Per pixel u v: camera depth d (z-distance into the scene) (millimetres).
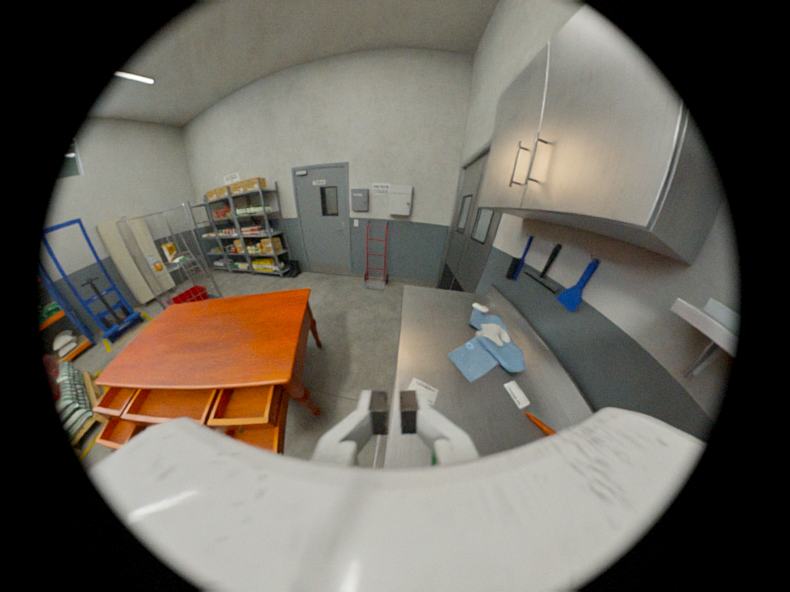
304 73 1244
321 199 2420
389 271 3053
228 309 910
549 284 544
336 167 2109
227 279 2807
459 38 744
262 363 615
